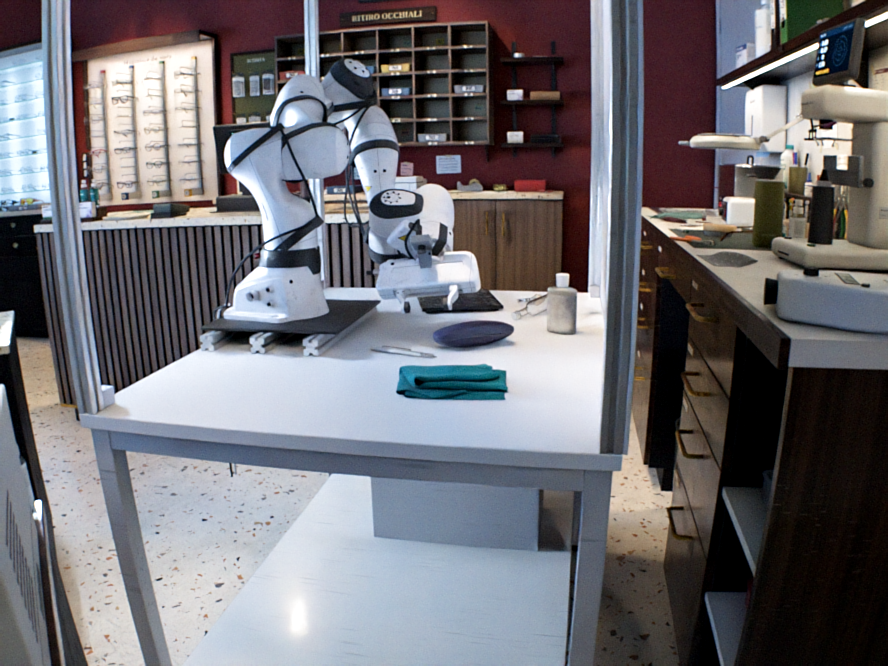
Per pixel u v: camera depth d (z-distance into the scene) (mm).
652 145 3820
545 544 1566
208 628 1595
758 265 1304
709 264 1313
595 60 1605
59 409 3120
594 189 1687
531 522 1520
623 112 713
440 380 1040
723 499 1134
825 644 847
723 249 1541
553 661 1170
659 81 3718
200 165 4358
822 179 1268
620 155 721
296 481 2411
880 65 1534
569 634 1571
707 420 1257
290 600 1364
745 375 1063
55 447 2671
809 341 754
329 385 1083
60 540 1961
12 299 4445
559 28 3750
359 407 985
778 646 861
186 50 4183
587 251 4052
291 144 1303
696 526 1296
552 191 3927
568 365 1165
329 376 1129
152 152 4410
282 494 2313
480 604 1349
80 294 927
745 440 1090
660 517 2100
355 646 1223
